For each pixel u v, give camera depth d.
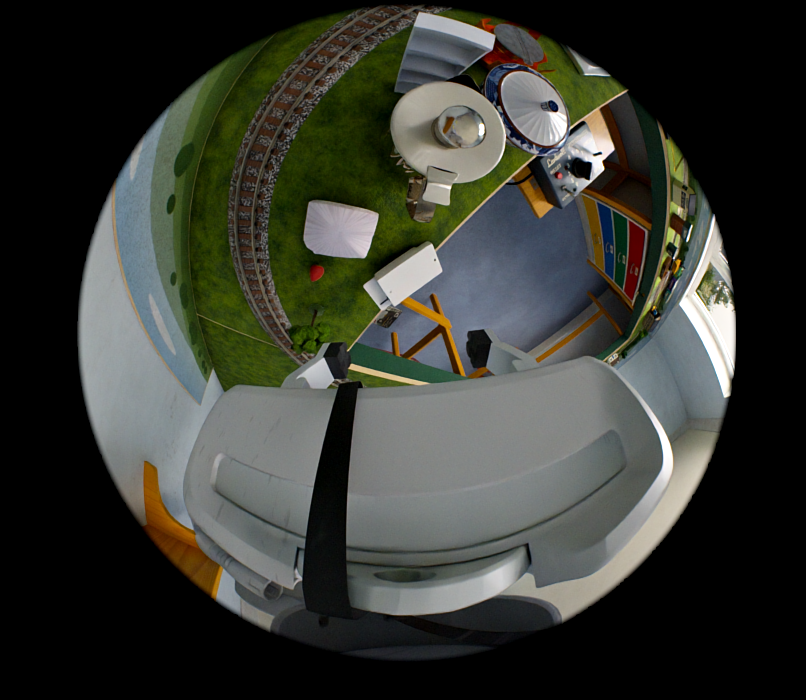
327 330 0.308
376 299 0.279
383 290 0.263
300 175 0.159
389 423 0.051
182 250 0.141
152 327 0.106
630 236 0.446
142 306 0.073
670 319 0.486
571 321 2.041
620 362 1.272
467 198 0.217
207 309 0.271
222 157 0.086
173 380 0.203
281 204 0.182
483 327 1.864
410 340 1.866
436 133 0.078
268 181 0.147
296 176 0.158
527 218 0.970
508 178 0.189
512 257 1.228
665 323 0.583
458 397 0.057
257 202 0.164
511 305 1.652
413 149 0.087
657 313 0.547
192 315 0.247
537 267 1.311
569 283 1.480
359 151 0.153
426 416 0.052
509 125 0.083
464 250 1.166
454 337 1.928
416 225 0.247
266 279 0.264
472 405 0.053
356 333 0.414
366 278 0.309
